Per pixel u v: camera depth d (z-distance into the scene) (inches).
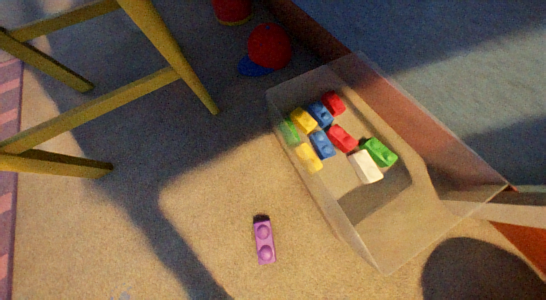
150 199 13.02
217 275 10.84
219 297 10.37
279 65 17.93
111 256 11.49
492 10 7.28
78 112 8.84
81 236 12.08
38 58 13.99
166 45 8.43
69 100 17.59
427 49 10.00
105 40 21.73
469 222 11.63
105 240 11.92
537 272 10.36
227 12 20.63
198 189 13.22
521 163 8.87
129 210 12.73
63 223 12.49
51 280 11.03
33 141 8.70
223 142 14.90
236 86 17.63
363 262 10.87
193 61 19.48
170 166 14.11
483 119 9.34
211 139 15.07
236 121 15.79
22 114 17.01
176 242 11.72
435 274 10.49
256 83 17.71
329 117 13.91
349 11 13.20
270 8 22.96
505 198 9.05
